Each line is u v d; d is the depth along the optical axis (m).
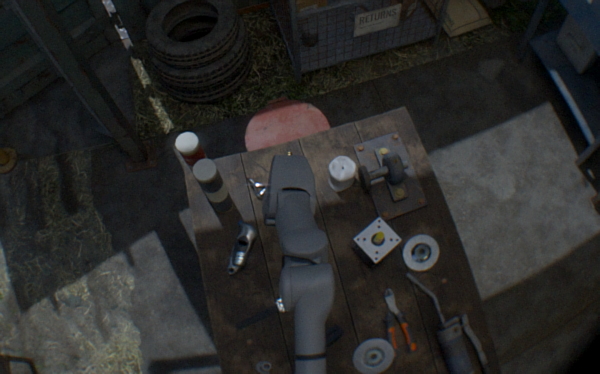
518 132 1.880
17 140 2.428
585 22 1.464
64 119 2.474
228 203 1.068
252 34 2.652
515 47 2.215
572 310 1.178
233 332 0.884
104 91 1.794
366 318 0.846
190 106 2.394
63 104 2.550
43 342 1.600
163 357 1.526
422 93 2.168
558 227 1.488
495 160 1.824
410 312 0.828
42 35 1.423
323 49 2.359
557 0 2.374
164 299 1.717
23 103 2.612
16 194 2.186
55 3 2.345
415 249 0.925
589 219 1.439
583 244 1.372
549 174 1.679
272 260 0.995
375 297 0.877
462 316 0.762
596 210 1.451
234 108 2.337
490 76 2.135
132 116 2.409
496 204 1.680
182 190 2.071
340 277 0.933
